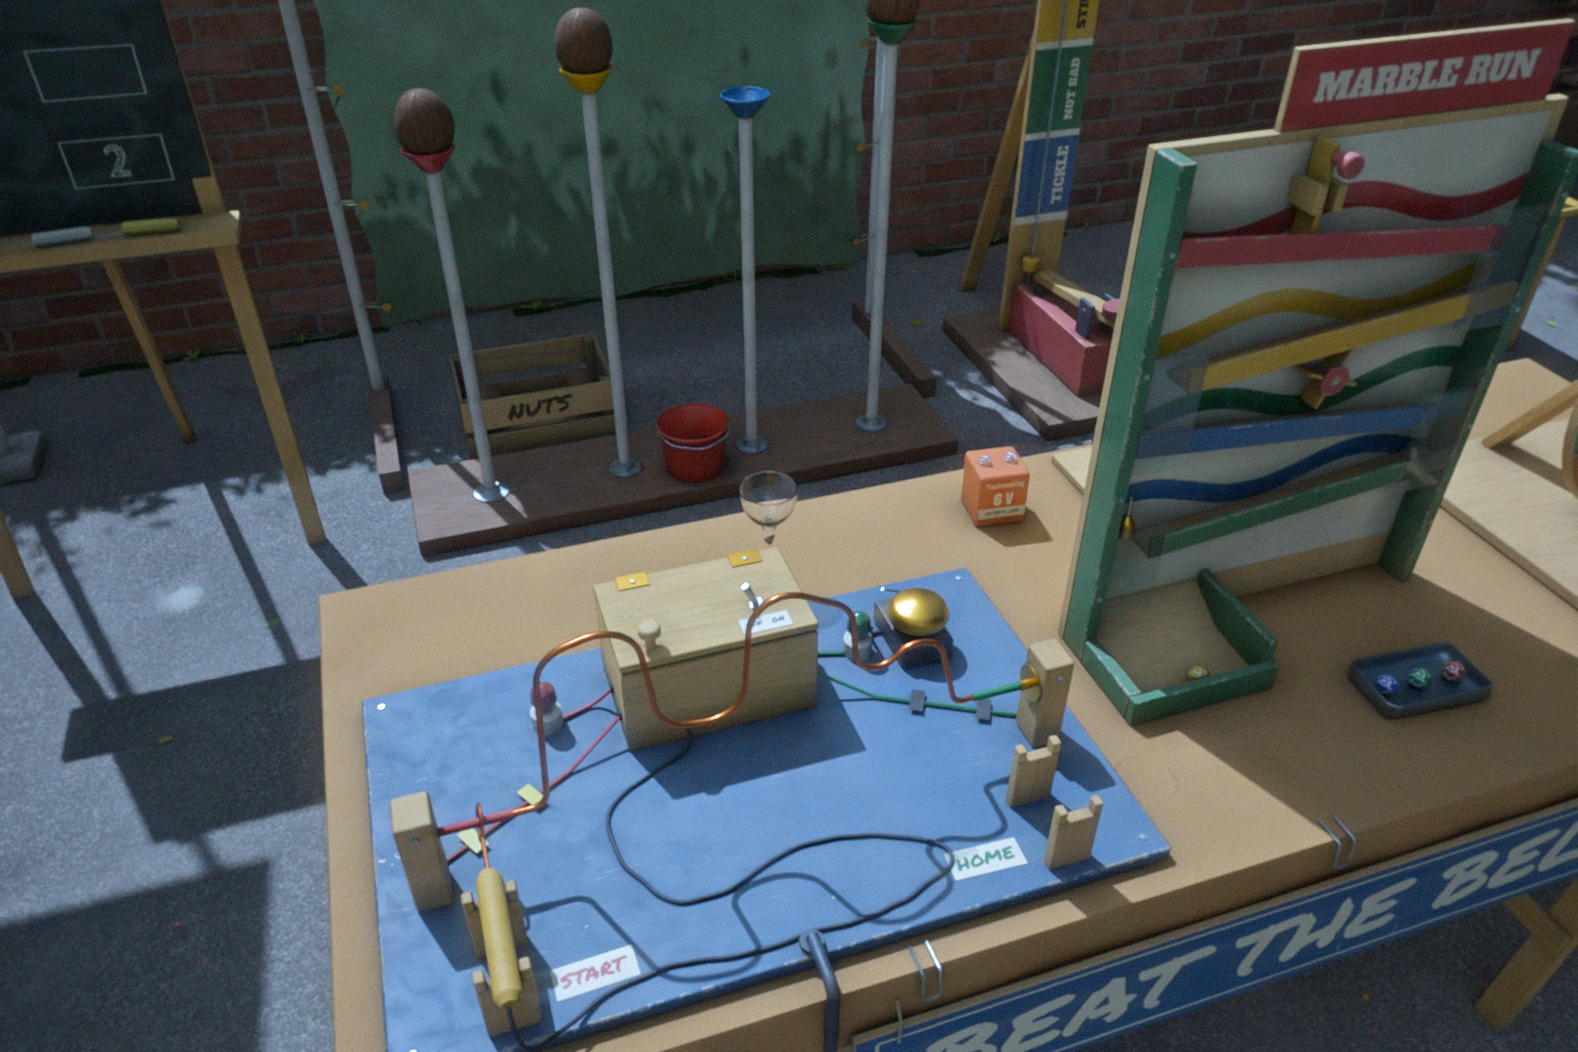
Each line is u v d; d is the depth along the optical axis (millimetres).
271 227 3267
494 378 3288
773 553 1248
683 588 1202
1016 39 3663
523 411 2907
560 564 1445
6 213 2169
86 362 3315
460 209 2899
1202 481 1261
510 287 3061
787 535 1493
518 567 1440
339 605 1383
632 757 1175
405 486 2868
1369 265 1158
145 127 2162
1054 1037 1128
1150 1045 1734
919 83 3643
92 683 2326
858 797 1135
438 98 2223
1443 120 1084
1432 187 1126
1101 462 1183
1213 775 1180
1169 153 992
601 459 2884
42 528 2729
